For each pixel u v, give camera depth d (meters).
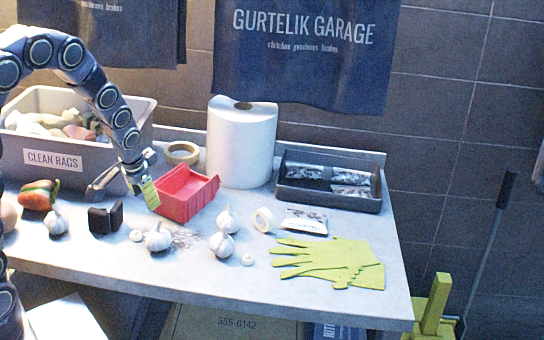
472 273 1.611
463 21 1.345
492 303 1.645
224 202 1.252
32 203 1.103
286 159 1.460
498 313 1.657
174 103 1.531
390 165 1.513
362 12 1.188
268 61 1.271
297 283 1.001
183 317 1.275
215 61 1.294
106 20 1.255
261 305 0.949
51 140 1.178
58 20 1.319
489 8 1.324
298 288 0.987
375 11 1.188
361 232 1.174
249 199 1.273
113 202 1.209
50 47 0.641
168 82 1.510
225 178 1.308
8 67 0.589
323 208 1.259
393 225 1.207
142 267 1.008
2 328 0.644
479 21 1.339
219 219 1.129
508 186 1.302
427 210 1.550
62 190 1.233
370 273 1.034
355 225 1.199
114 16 1.250
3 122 1.288
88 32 1.264
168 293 0.968
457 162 1.484
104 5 1.246
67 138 1.251
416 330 1.368
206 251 1.073
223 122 1.261
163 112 1.546
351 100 1.262
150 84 1.520
